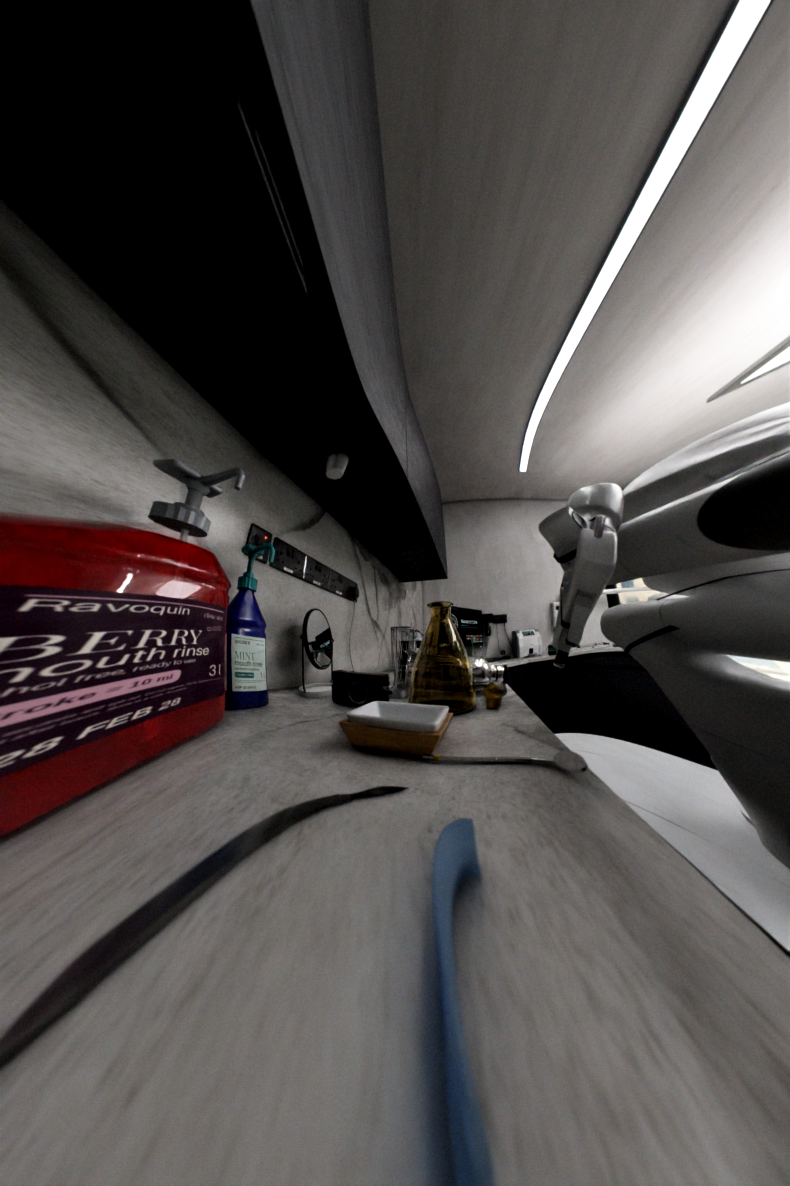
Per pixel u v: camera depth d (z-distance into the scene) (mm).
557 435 1422
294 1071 76
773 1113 85
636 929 98
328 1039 77
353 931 86
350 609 991
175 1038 84
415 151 789
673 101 835
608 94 804
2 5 247
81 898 119
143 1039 86
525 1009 80
